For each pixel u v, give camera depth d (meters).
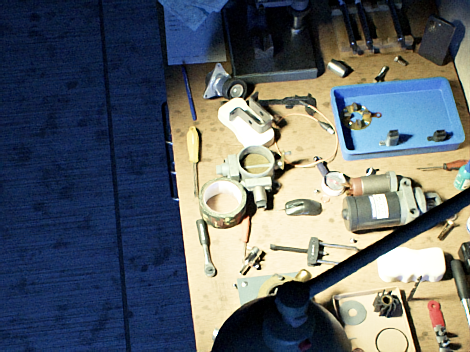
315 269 1.982
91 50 3.359
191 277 1.960
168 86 2.192
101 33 3.405
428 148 2.112
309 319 0.906
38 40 3.370
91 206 3.055
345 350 0.988
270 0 2.132
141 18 3.439
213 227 2.017
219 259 1.983
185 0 2.265
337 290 1.961
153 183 3.107
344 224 2.036
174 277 2.947
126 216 3.043
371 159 2.119
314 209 2.031
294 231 2.023
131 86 3.291
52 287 2.913
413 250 1.978
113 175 3.122
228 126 2.135
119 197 3.076
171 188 2.587
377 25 2.291
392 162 2.118
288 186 2.076
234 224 2.013
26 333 2.837
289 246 2.005
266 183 2.022
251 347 0.934
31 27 3.397
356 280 1.973
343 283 1.969
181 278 2.946
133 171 3.126
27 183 3.086
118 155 3.153
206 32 2.273
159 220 3.041
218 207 2.043
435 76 2.239
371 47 2.223
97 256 2.970
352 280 1.973
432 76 2.239
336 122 2.112
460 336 1.923
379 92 2.193
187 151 2.108
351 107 2.179
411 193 1.979
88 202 3.062
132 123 3.217
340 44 2.237
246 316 0.956
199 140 2.124
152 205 3.067
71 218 3.031
